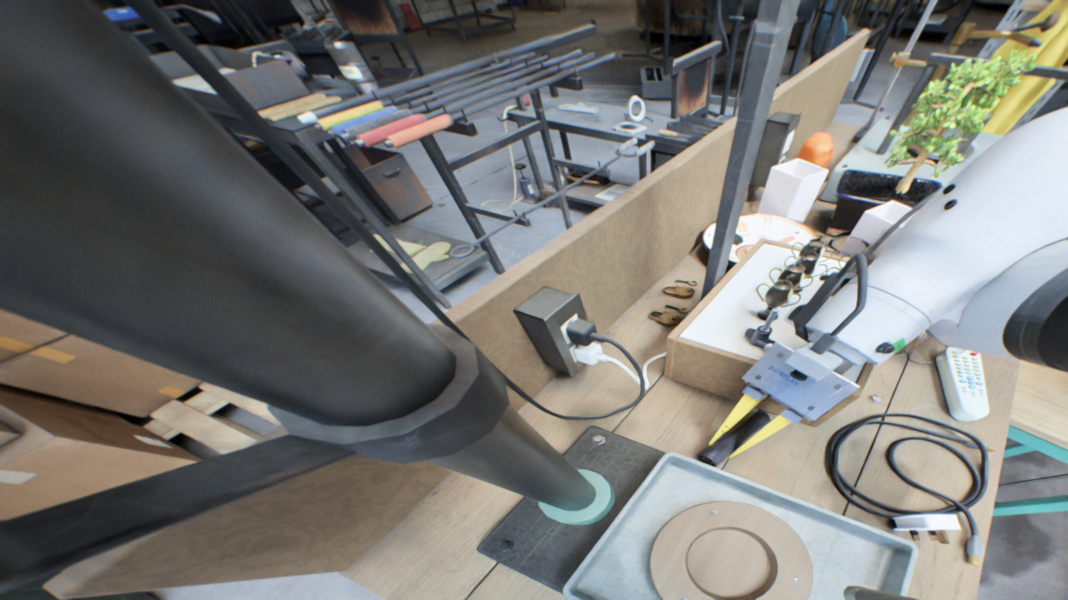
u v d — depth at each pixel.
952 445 0.409
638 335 0.496
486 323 0.301
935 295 0.210
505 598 0.321
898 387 0.453
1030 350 0.186
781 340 0.371
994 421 0.427
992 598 1.083
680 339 0.366
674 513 0.330
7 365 0.952
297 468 0.074
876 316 0.224
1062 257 0.176
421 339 0.073
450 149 2.650
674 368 0.424
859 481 0.384
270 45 1.585
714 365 0.381
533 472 0.155
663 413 0.428
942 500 0.374
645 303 0.531
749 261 0.441
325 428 0.076
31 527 0.054
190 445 1.330
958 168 0.635
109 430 1.037
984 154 0.181
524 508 0.335
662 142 1.588
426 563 0.336
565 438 0.408
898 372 0.466
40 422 0.882
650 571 0.303
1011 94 1.259
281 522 0.246
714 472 0.328
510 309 0.316
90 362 1.067
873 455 0.401
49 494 0.884
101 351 1.073
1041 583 1.107
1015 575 1.119
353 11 2.385
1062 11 1.068
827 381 0.269
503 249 1.998
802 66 3.765
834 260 0.444
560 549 0.316
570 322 0.342
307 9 3.706
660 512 0.330
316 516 0.268
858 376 0.347
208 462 0.070
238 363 0.051
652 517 0.328
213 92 1.044
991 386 0.455
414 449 0.085
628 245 0.421
